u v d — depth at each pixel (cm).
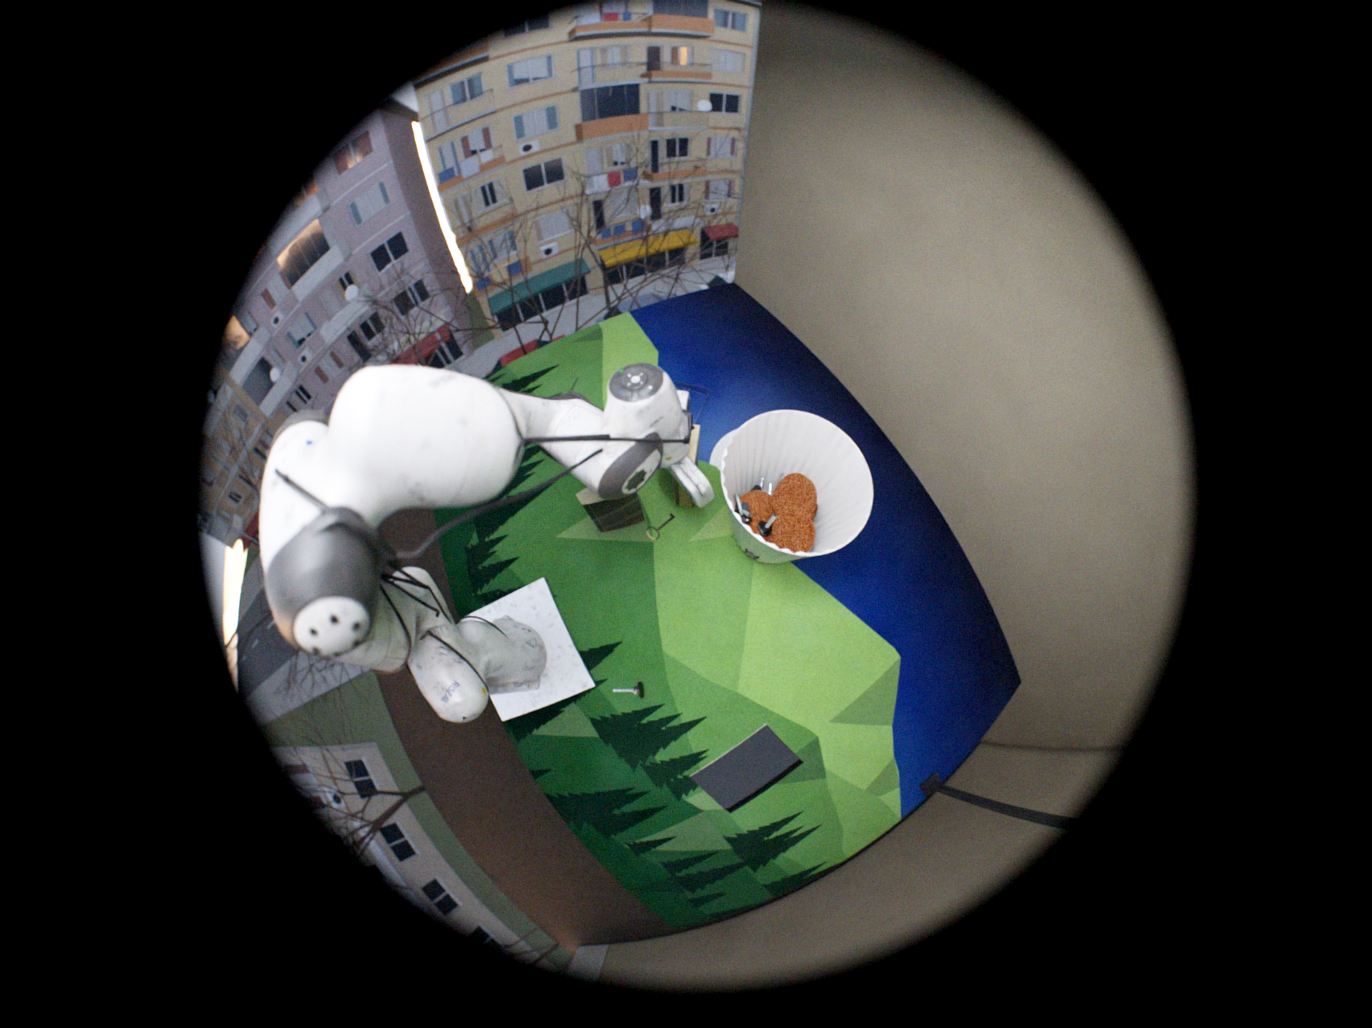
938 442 100.5
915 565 79.7
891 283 84.6
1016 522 77.4
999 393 68.6
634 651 70.6
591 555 79.3
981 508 91.5
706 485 58.8
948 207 48.6
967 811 67.3
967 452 89.7
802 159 75.6
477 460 22.0
